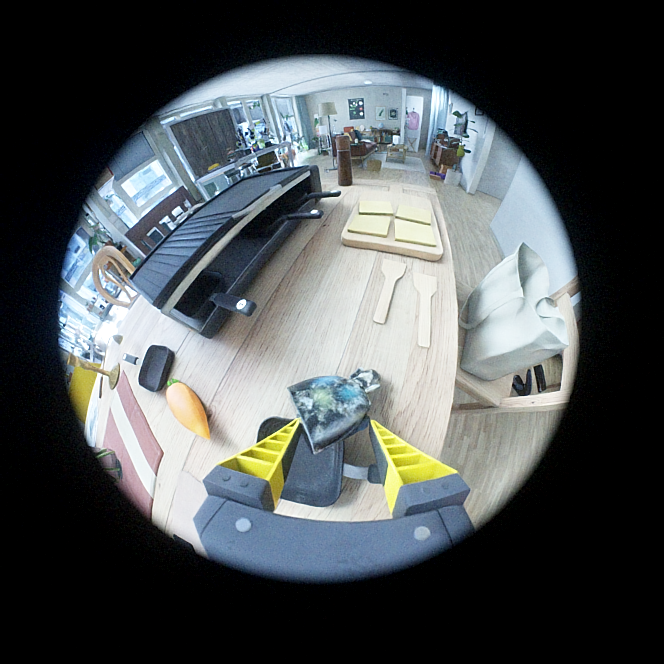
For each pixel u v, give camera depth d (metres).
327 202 0.405
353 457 0.134
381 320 0.199
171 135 0.904
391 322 0.200
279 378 0.188
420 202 0.317
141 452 0.145
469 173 1.656
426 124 3.736
